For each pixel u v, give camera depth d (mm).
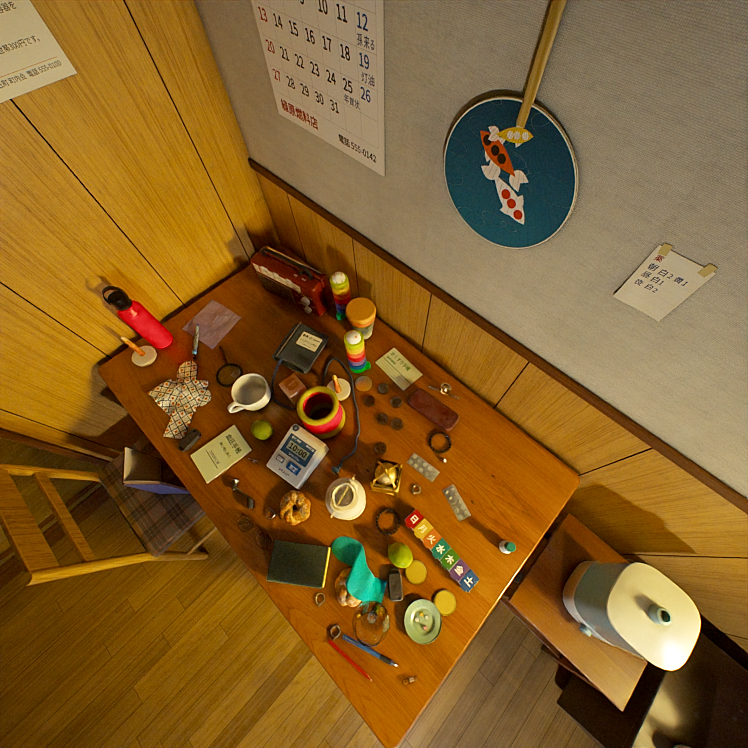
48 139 815
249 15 752
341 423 1093
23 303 979
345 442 1095
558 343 757
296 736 1336
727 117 368
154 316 1302
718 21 332
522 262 681
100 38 776
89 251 1017
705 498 758
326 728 1345
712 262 463
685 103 383
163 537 1241
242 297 1358
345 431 1111
